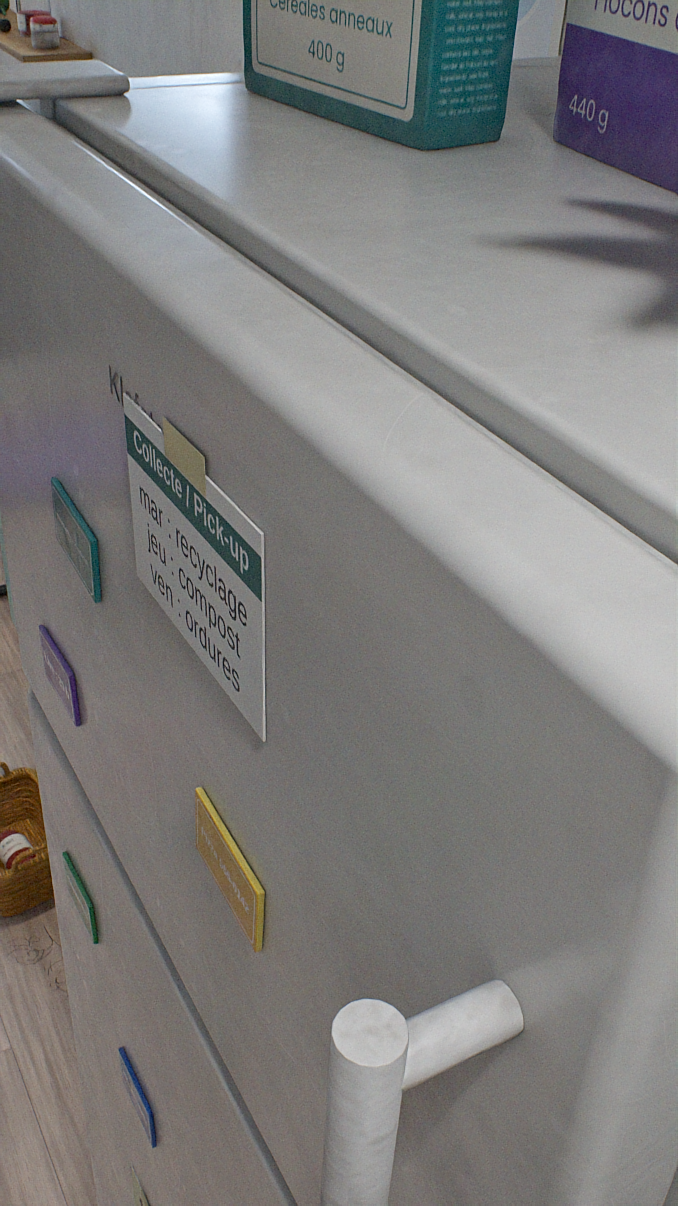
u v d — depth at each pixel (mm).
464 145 668
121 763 739
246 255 537
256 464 422
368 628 373
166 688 602
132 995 905
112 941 925
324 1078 528
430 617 335
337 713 412
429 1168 441
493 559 307
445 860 365
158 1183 1016
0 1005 2118
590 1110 326
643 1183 361
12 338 718
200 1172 837
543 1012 333
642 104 608
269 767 490
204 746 567
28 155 622
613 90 627
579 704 280
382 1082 316
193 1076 778
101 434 594
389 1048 315
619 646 275
